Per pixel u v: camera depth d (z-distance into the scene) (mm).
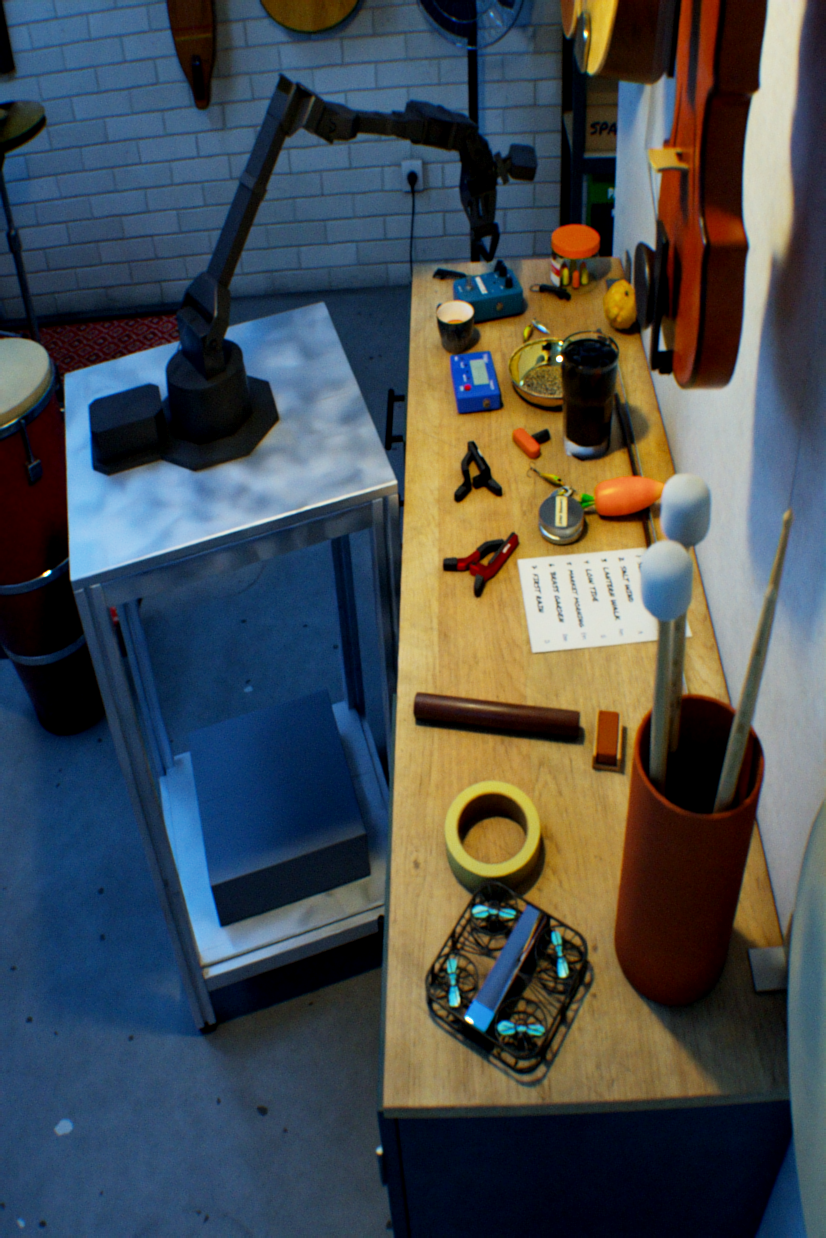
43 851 2257
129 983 2032
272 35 3345
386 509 1483
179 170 3599
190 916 1944
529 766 1166
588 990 982
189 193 3645
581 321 1787
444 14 3045
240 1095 1868
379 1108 945
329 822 1935
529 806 1099
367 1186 1745
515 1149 968
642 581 741
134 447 1526
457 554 1409
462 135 1637
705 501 776
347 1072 1886
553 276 1858
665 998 957
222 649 2636
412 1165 990
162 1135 1823
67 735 2478
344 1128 1816
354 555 2836
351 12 3162
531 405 1628
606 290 1854
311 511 1437
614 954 1005
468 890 1067
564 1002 953
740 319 823
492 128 3496
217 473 1501
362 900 1945
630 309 1707
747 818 838
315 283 3823
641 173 1678
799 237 898
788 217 926
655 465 1508
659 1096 907
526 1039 946
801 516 928
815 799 903
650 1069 925
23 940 2108
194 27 3225
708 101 769
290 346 1719
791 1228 954
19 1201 1748
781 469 985
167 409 1606
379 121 1532
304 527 1449
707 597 1320
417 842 1110
